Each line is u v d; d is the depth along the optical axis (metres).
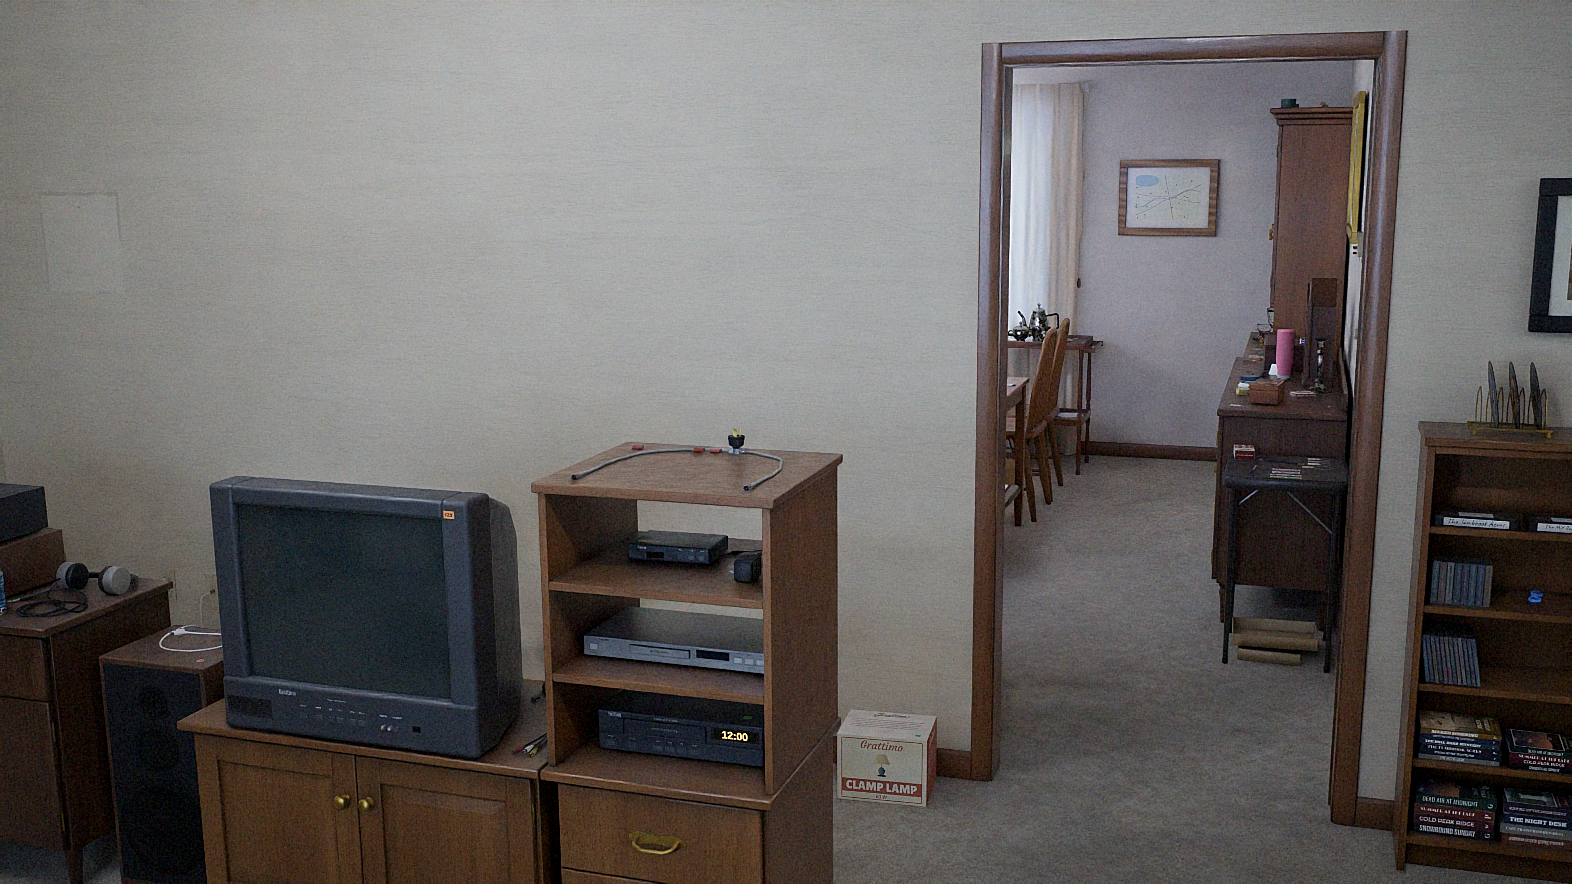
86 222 5.244
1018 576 6.731
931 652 4.531
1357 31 3.856
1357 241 5.407
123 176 5.159
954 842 4.139
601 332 4.689
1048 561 6.969
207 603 5.367
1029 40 4.120
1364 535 4.060
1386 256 3.918
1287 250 7.330
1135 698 5.214
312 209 4.942
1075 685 5.349
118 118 5.123
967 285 4.296
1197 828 4.213
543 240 4.696
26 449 5.515
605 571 3.273
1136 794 4.440
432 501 3.226
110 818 3.968
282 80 4.891
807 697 3.309
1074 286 9.114
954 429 4.384
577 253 4.667
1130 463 9.124
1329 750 4.744
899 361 4.400
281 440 5.146
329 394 5.050
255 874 3.592
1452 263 3.882
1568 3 3.693
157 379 5.268
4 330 5.448
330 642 3.385
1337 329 7.322
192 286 5.150
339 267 4.949
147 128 5.093
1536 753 3.813
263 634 3.446
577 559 3.323
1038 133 9.006
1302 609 6.207
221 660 3.771
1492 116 3.792
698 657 3.244
